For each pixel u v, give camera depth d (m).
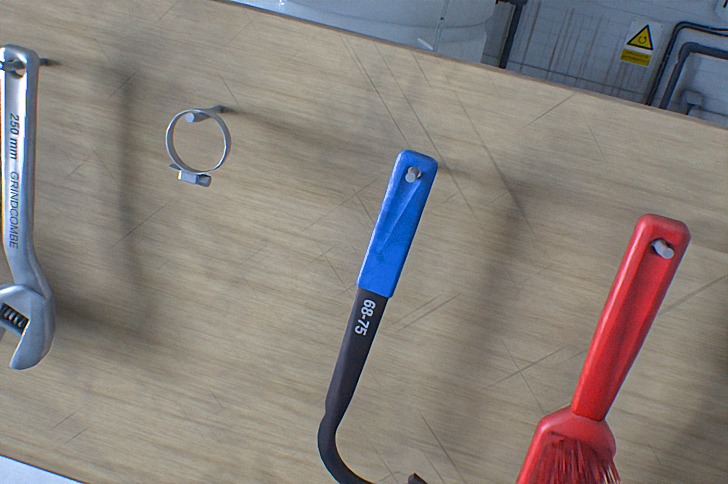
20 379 0.676
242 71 0.508
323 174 0.526
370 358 0.582
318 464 0.639
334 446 0.577
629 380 0.540
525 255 0.517
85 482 0.714
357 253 0.546
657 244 0.449
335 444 0.579
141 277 0.599
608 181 0.483
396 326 0.565
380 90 0.492
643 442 0.558
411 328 0.562
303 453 0.638
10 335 0.657
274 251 0.561
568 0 3.166
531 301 0.531
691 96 3.147
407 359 0.575
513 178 0.497
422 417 0.594
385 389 0.591
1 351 0.667
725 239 0.482
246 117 0.521
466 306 0.544
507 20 3.254
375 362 0.582
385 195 0.488
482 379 0.567
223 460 0.662
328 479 0.644
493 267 0.527
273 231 0.554
